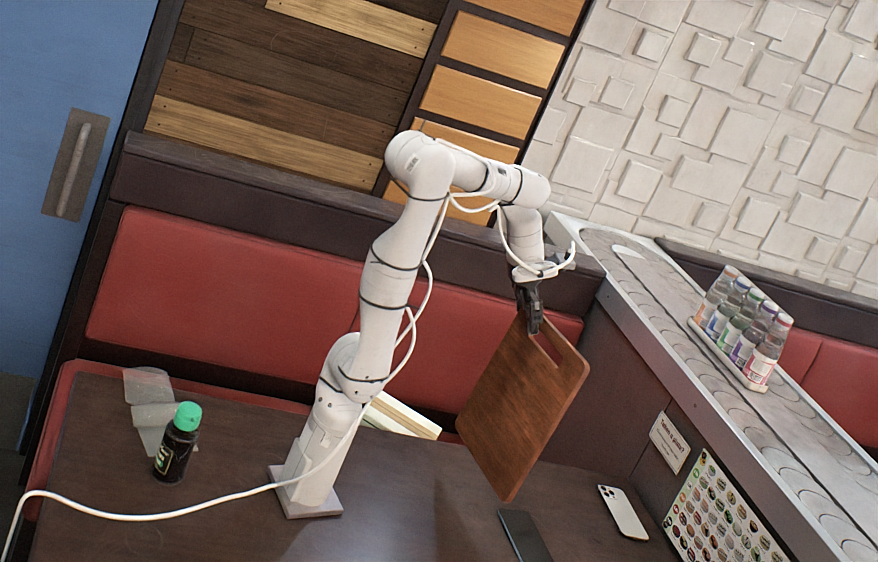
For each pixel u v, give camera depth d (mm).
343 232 2177
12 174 2127
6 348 2274
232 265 2115
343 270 2178
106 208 2044
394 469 1758
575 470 1984
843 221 3021
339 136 2243
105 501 1420
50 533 1325
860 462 1857
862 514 1644
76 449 1504
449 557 1580
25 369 2302
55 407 1986
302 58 2160
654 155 2801
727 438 1785
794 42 2758
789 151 2878
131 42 2073
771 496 1641
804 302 2913
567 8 2214
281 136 2216
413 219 1382
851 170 2941
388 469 1752
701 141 2819
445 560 1569
